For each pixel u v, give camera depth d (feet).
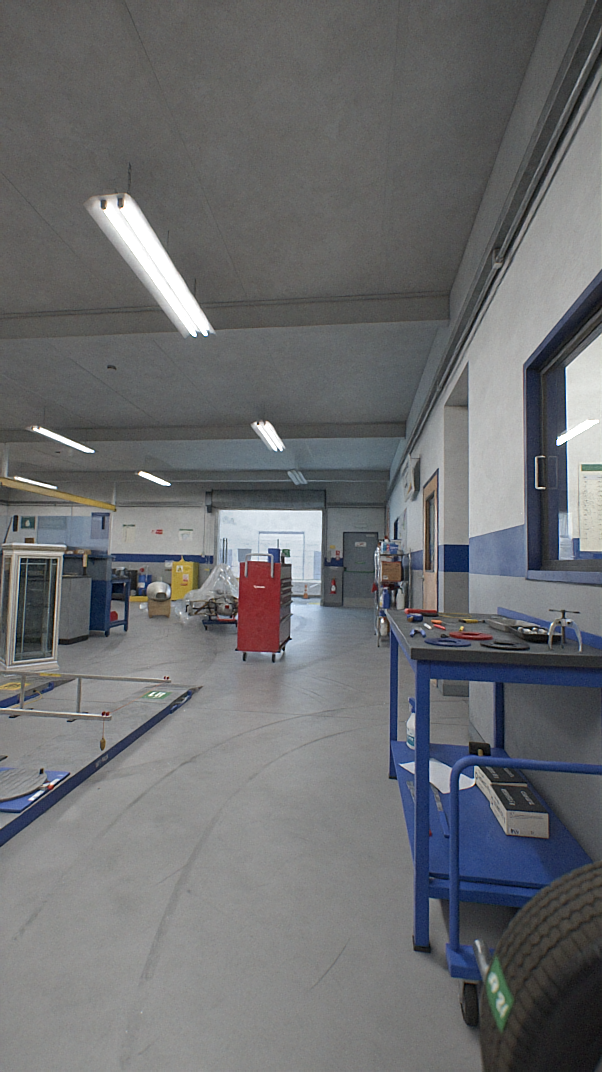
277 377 19.582
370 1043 3.623
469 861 4.849
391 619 7.267
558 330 5.894
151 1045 3.572
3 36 7.014
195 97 7.871
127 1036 3.636
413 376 19.203
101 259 12.167
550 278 6.258
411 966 4.329
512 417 7.737
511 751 7.566
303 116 8.163
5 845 6.017
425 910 4.523
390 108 7.986
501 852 5.015
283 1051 3.549
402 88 7.648
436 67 7.315
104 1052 3.514
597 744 4.884
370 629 27.248
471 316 9.709
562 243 5.899
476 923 4.871
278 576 17.415
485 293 8.878
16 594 14.892
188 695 12.618
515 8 6.523
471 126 8.280
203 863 5.744
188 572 42.478
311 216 10.503
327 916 4.923
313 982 4.141
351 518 42.450
